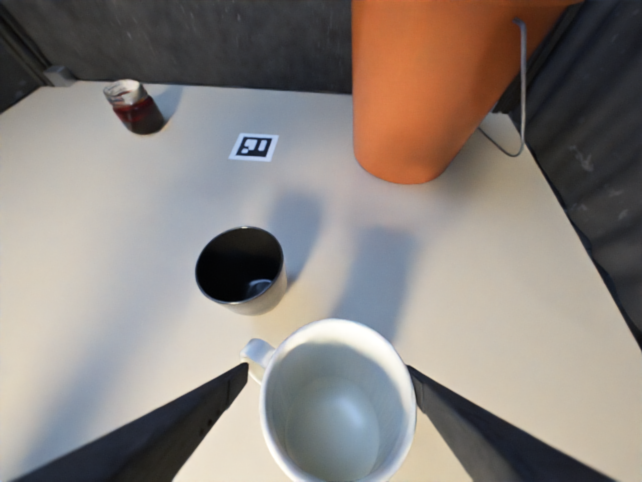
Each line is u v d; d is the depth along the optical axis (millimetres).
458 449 83
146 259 326
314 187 405
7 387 241
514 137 492
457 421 84
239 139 474
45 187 398
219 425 229
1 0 474
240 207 379
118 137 475
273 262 282
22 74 557
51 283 305
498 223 368
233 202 384
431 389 107
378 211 378
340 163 439
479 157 455
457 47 219
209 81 586
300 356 159
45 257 325
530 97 482
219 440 223
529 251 341
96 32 519
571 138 386
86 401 237
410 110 286
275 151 455
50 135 477
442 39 217
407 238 351
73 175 414
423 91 262
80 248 334
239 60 539
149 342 269
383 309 293
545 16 205
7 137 473
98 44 541
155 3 468
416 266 326
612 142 329
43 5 483
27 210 370
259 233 243
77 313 285
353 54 306
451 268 325
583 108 370
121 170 422
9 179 408
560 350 269
